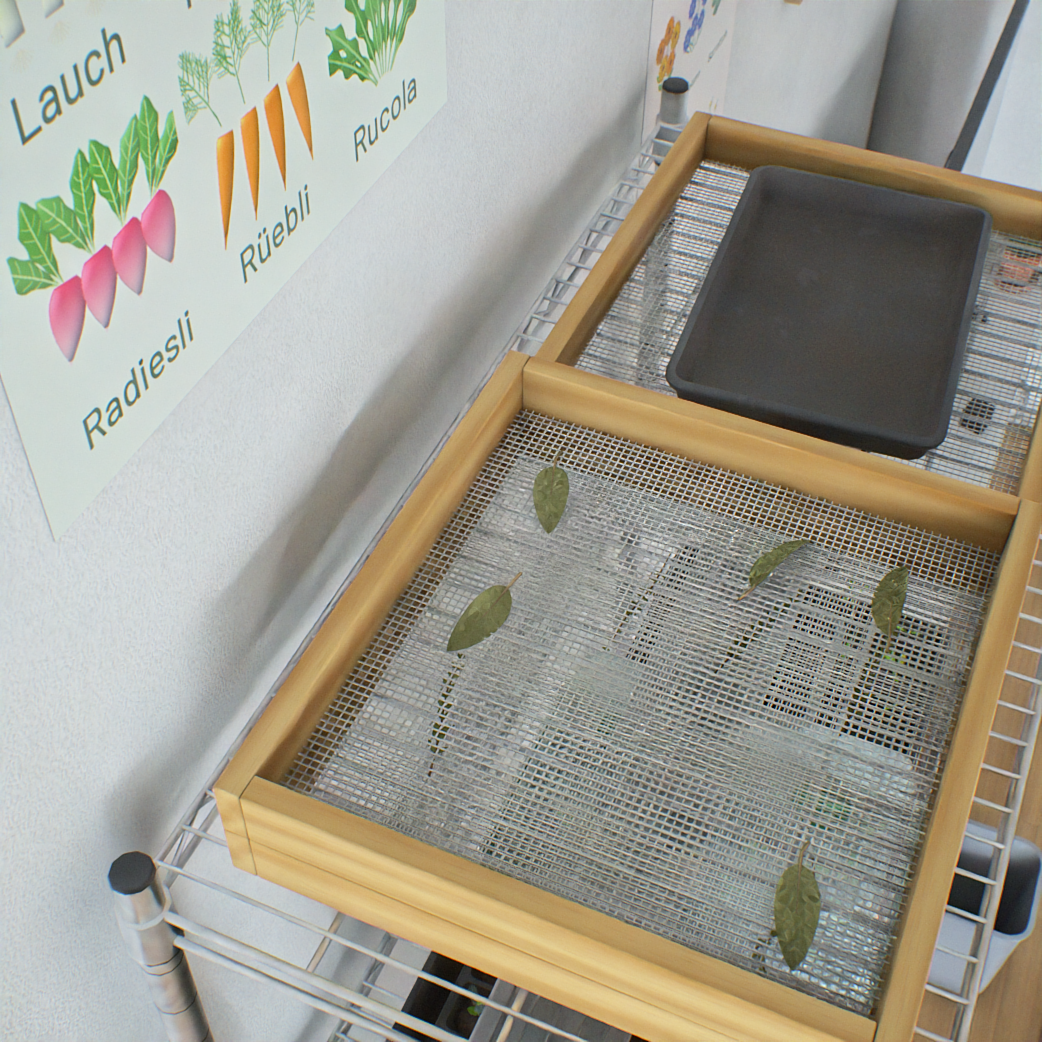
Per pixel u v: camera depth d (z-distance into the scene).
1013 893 2.396
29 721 0.695
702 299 1.092
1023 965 2.436
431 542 0.902
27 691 0.686
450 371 1.094
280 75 0.731
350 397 0.935
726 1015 0.683
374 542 0.969
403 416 1.032
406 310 0.978
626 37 1.254
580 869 0.807
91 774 0.767
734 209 1.225
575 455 0.961
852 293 1.145
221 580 0.841
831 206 1.217
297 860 0.761
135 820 0.831
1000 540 0.901
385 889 0.741
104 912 0.829
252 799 0.738
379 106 0.845
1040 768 2.706
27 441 0.625
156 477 0.737
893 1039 0.656
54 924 0.779
